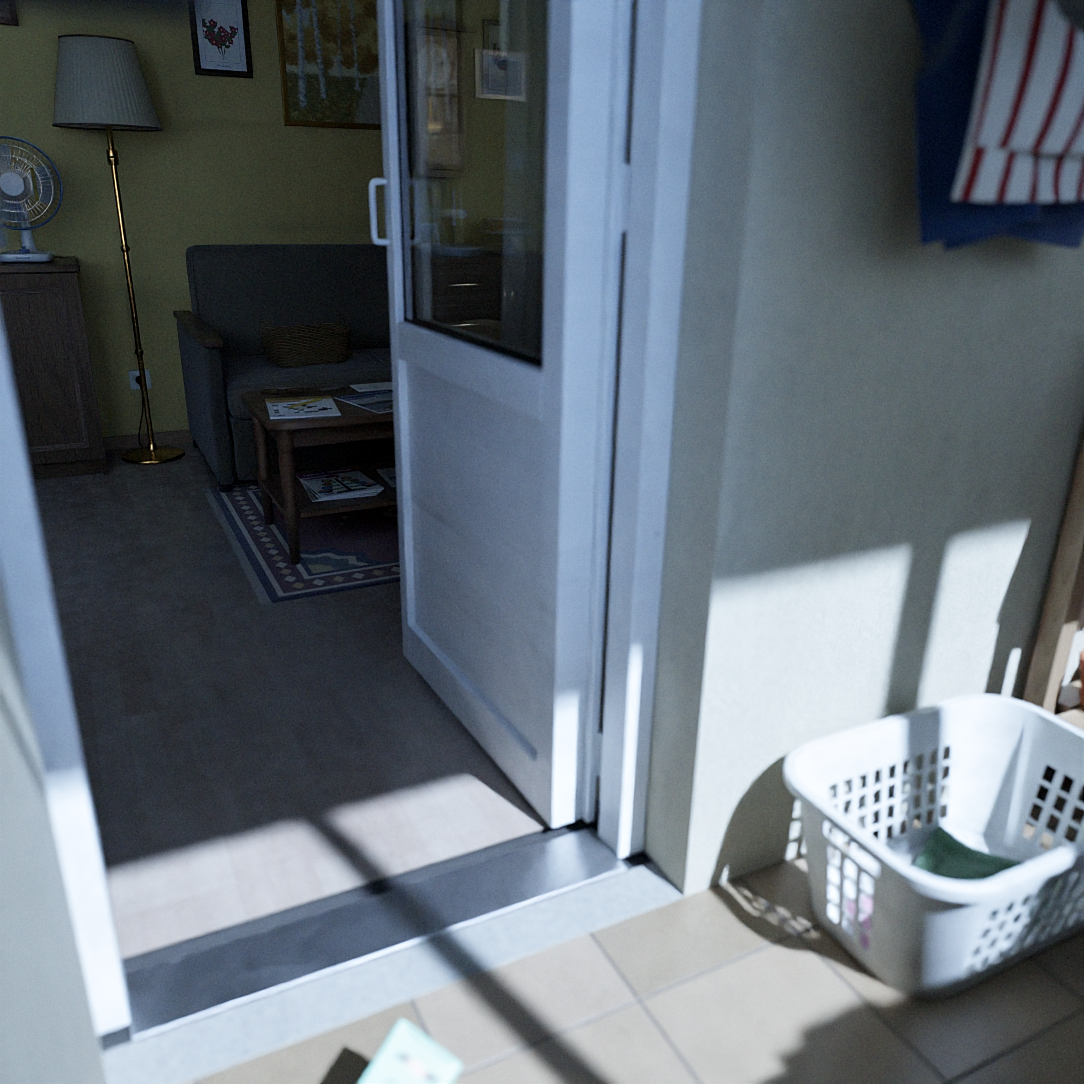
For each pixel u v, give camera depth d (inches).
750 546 53.97
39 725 43.78
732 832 61.79
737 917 59.97
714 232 48.84
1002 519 63.86
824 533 56.39
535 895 61.19
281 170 159.80
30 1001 25.79
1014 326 58.00
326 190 164.16
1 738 28.55
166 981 54.02
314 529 125.49
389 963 55.90
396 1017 52.25
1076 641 73.26
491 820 68.69
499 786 72.62
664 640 59.25
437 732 79.66
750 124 45.19
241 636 95.88
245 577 110.30
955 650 66.39
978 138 43.13
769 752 60.81
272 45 152.99
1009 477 62.70
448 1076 42.65
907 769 68.55
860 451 55.48
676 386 53.97
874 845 51.18
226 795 70.89
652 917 59.83
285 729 79.65
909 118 49.00
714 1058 50.16
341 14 155.51
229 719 80.97
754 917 60.00
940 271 53.62
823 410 53.05
